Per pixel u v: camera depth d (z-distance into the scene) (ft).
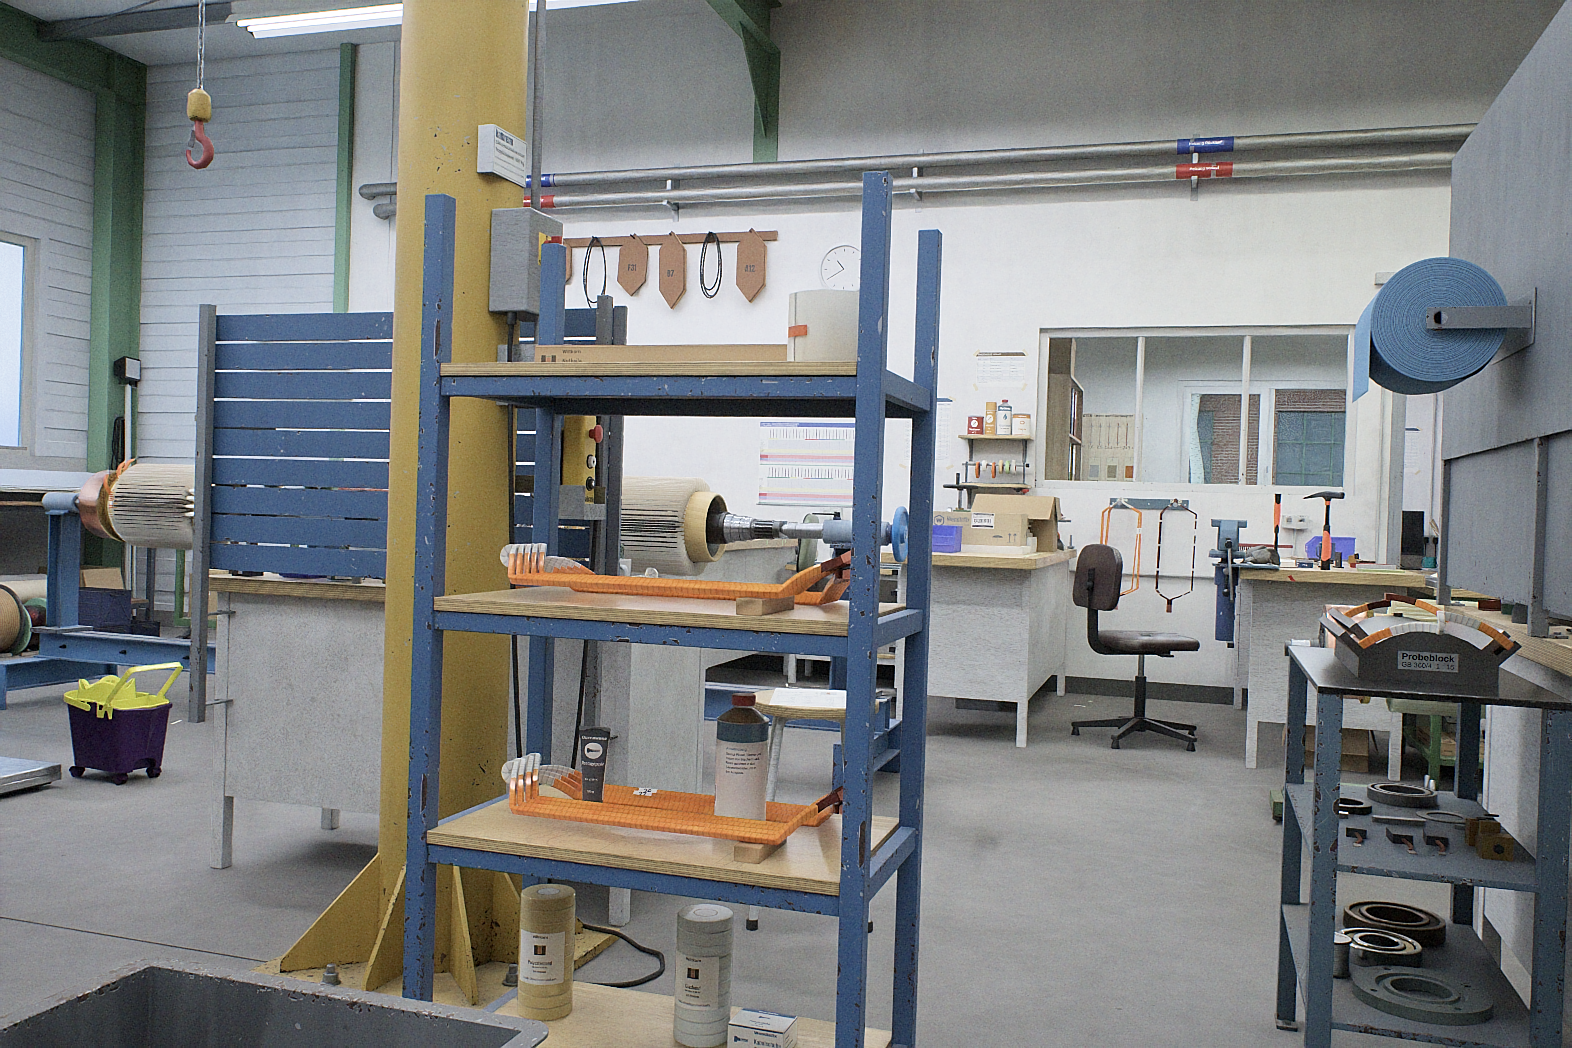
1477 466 9.091
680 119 26.979
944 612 18.984
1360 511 22.961
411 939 6.444
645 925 10.230
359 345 10.614
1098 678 24.364
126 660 19.296
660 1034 6.879
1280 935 8.634
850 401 6.997
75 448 30.331
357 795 10.959
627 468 27.360
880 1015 8.558
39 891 10.594
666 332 27.081
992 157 24.437
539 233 8.887
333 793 11.034
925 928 10.378
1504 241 8.261
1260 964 9.785
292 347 10.817
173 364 31.041
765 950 9.742
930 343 6.845
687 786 11.437
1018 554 19.720
